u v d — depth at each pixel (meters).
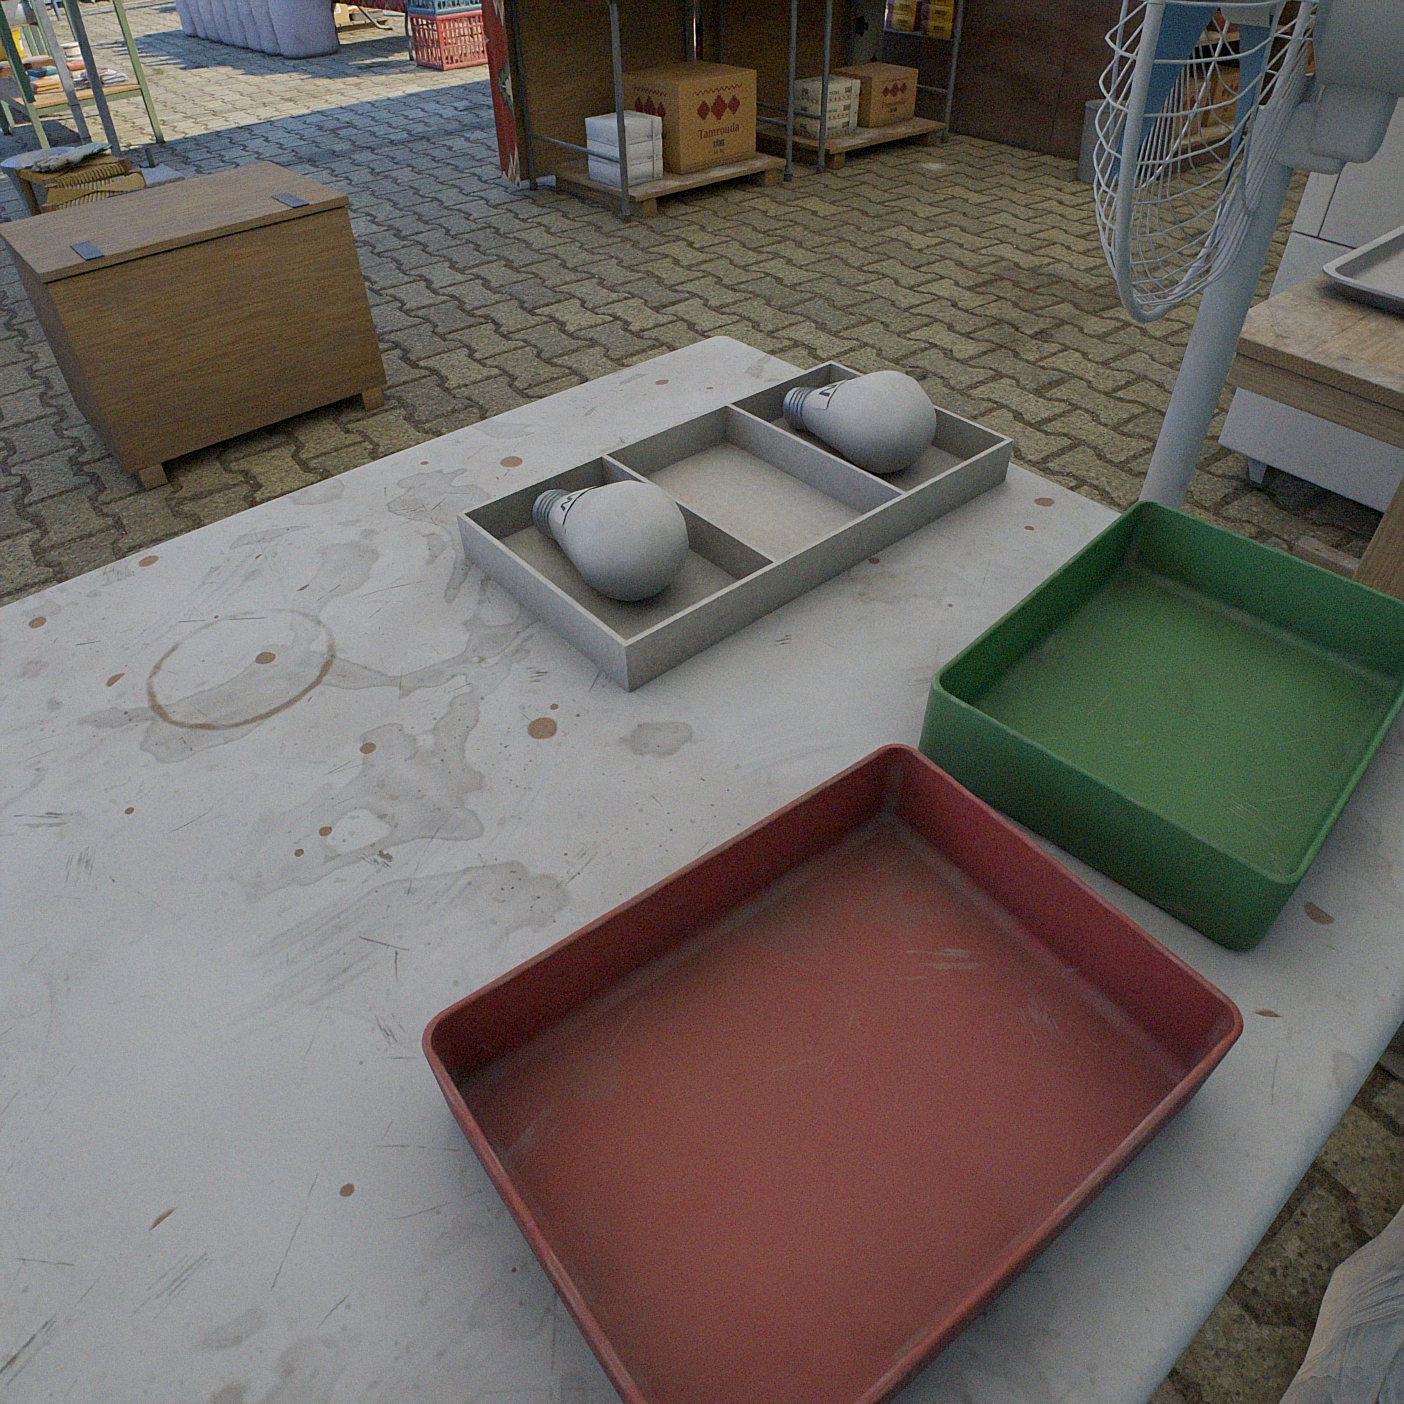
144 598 0.511
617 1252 0.271
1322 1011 0.324
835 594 0.504
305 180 2.102
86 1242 0.274
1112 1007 0.322
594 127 3.326
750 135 3.608
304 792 0.407
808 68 4.277
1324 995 0.329
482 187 3.736
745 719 0.436
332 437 2.203
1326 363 0.919
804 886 0.365
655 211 3.398
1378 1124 1.014
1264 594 0.466
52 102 4.189
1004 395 2.313
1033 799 0.374
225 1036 0.324
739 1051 0.316
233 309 1.971
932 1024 0.322
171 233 1.845
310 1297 0.264
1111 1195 0.282
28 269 1.836
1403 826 0.384
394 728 0.435
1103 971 0.320
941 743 0.395
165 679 0.462
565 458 0.613
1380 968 0.336
